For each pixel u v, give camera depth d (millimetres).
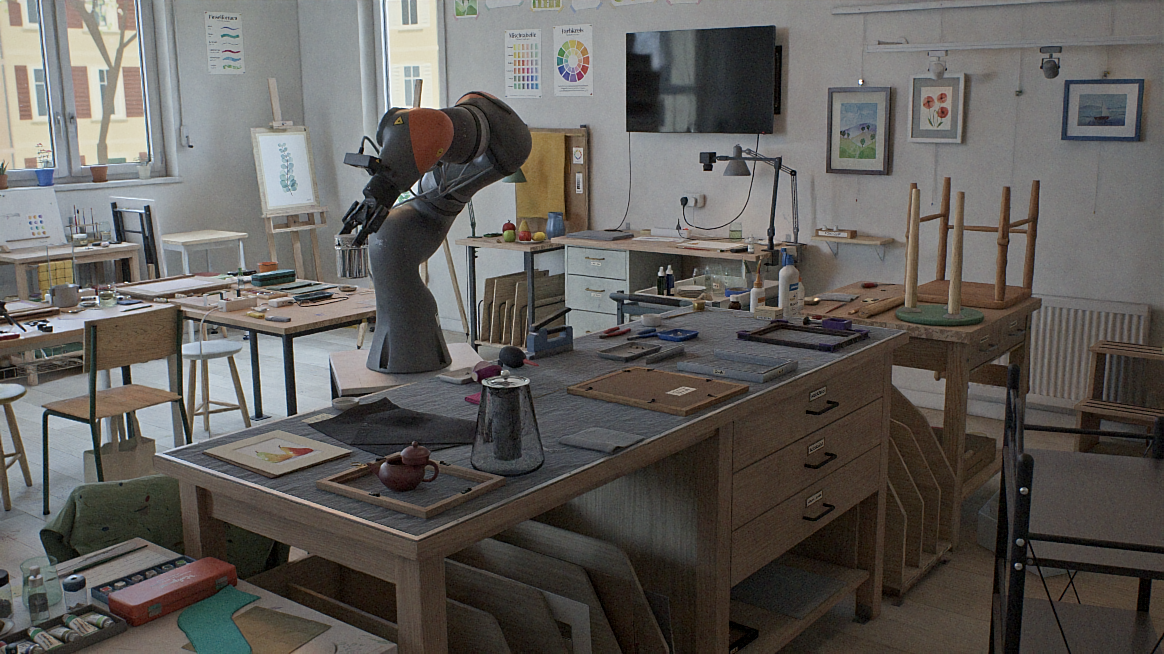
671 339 3223
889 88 5608
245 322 4431
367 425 2407
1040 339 5313
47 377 6662
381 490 2027
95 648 1788
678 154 6487
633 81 6470
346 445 2292
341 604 2346
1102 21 5002
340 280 8527
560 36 6864
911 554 3663
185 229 7797
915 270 3996
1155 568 1869
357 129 8130
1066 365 5264
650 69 6386
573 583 2531
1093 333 5162
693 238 6331
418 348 3105
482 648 2313
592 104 6805
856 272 5930
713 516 2634
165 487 2327
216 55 7825
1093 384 4986
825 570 3457
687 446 2498
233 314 4570
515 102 7175
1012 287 4456
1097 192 5134
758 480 2761
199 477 2159
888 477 3668
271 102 7896
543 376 2838
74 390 6354
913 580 3710
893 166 5709
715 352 3029
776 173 5678
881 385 3302
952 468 3924
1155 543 1972
